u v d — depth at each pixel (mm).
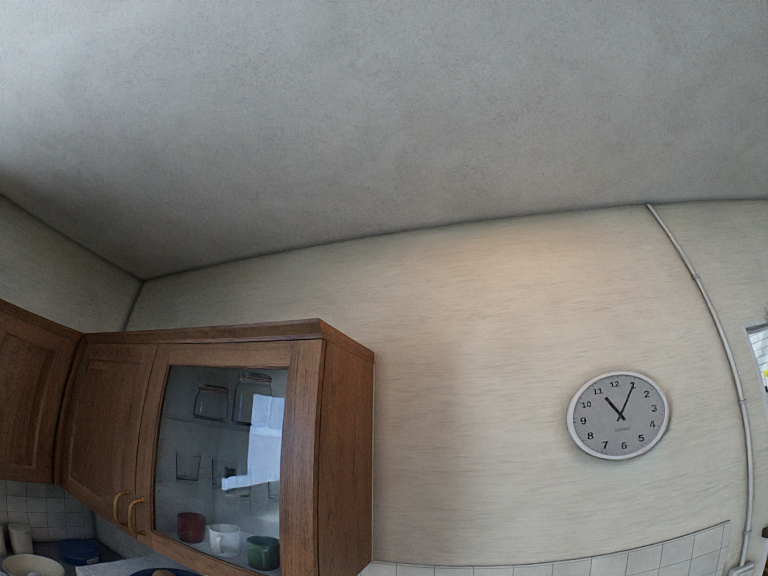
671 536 354
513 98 612
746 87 358
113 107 545
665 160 715
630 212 936
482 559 491
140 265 1395
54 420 684
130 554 612
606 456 542
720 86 398
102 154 695
